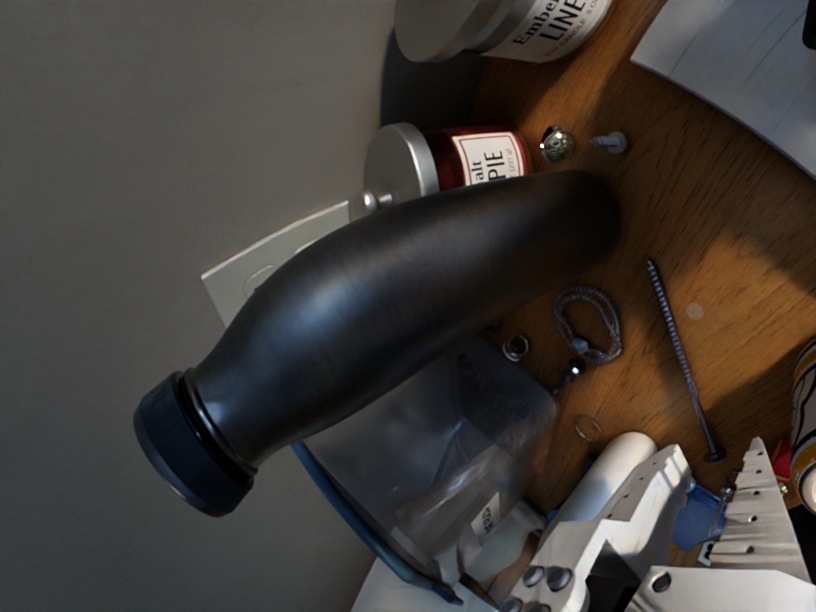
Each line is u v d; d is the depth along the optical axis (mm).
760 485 87
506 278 113
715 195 153
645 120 134
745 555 65
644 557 90
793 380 188
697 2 76
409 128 84
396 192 103
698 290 192
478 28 53
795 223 150
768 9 73
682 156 143
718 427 259
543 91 129
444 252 83
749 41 86
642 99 126
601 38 103
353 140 82
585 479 261
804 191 138
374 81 63
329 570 262
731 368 220
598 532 75
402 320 75
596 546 72
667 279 193
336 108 55
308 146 55
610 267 199
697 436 273
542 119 141
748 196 148
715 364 222
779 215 150
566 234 136
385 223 65
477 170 127
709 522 332
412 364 88
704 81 103
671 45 93
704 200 156
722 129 129
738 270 176
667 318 203
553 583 60
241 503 92
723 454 265
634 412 280
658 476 113
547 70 119
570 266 153
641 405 272
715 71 99
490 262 102
